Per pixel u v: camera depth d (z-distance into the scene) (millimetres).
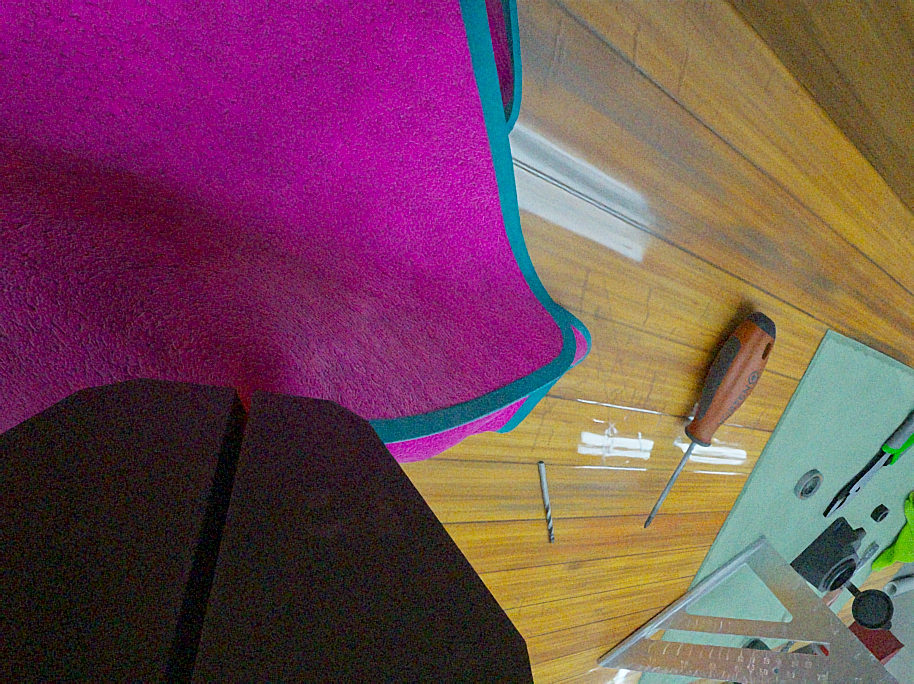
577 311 190
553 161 151
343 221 124
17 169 82
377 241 131
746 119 177
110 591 52
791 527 466
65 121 89
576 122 148
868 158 259
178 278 82
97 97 90
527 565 277
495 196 144
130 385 68
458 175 134
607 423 239
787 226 220
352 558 66
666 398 251
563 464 240
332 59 105
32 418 60
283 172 113
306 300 102
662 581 389
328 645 58
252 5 94
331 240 123
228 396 74
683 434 278
